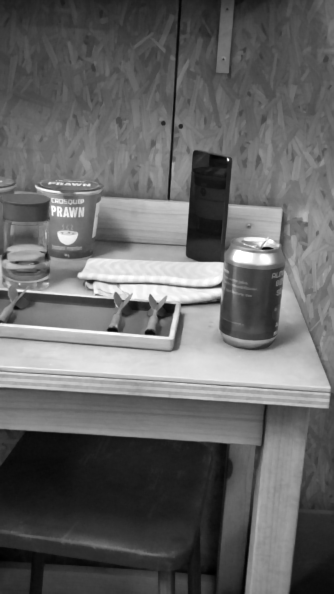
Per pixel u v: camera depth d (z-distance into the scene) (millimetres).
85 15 1215
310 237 1308
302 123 1252
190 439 881
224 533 1404
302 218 1299
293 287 1335
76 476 1155
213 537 1489
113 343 875
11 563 1483
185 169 1281
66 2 1210
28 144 1277
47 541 1016
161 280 1049
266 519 896
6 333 883
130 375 814
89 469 1174
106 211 1286
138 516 1071
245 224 1284
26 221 1008
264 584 922
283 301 1060
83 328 916
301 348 906
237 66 1230
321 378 830
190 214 1214
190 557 1020
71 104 1256
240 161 1274
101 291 1037
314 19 1205
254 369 842
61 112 1260
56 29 1222
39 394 870
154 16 1212
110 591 1478
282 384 812
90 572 1470
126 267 1104
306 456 1431
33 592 1388
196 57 1228
